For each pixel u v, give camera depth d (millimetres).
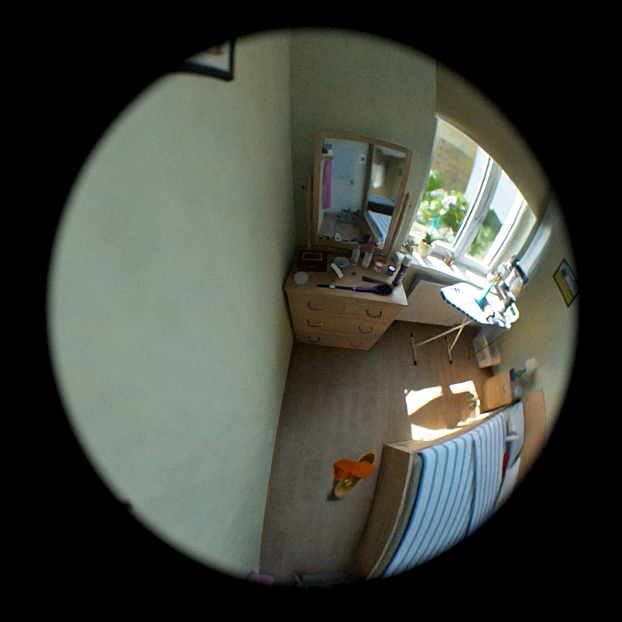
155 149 56
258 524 345
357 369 1363
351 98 282
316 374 1342
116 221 55
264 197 459
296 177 708
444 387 1165
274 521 476
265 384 722
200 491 137
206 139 134
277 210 610
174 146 84
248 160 294
